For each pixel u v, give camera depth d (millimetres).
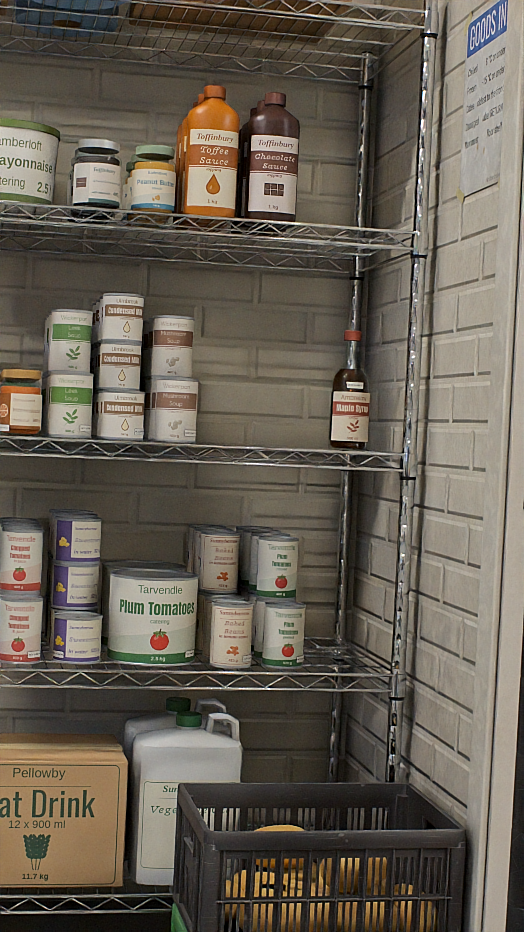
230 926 2133
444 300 2495
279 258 2946
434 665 2466
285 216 2533
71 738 2657
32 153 2444
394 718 2550
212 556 2672
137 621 2502
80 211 2464
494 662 2171
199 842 2191
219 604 2526
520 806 949
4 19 2827
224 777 2536
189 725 2564
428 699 2489
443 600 2435
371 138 2974
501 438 2164
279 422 2958
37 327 2860
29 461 2866
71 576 2570
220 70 2890
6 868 2466
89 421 2482
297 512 2971
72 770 2483
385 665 2640
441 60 2563
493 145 2279
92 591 2588
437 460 2497
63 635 2488
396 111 2829
